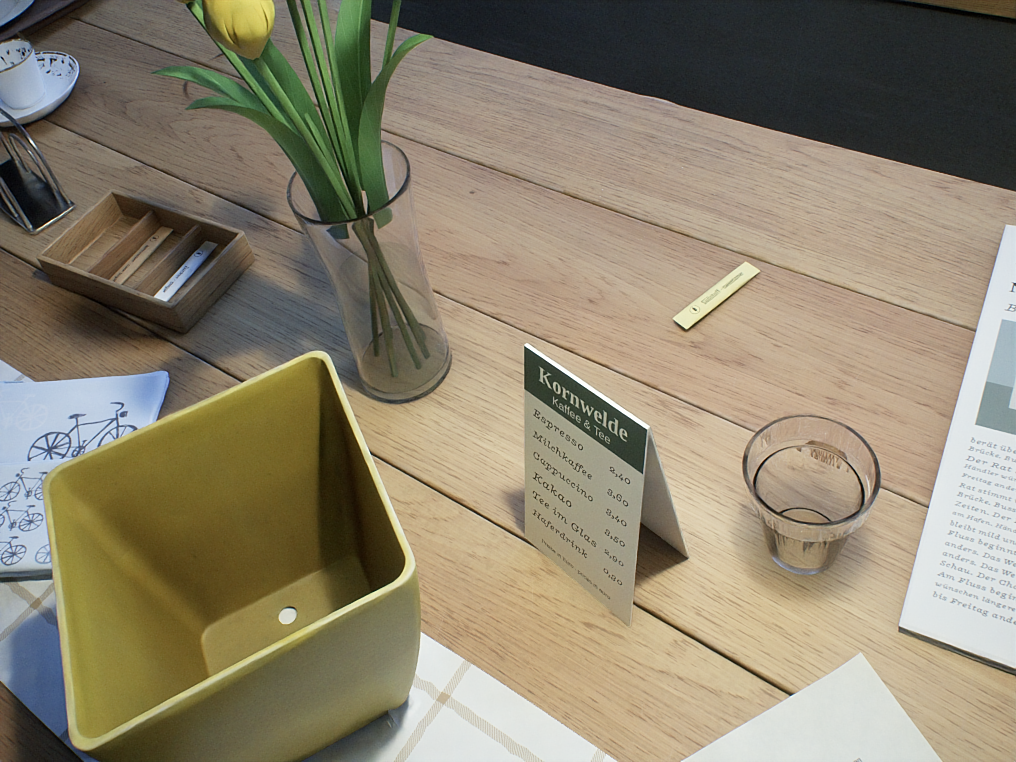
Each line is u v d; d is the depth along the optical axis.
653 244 0.927
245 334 0.932
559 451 0.653
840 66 1.791
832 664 0.643
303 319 0.934
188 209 1.074
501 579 0.720
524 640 0.686
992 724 0.607
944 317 0.816
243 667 0.516
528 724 0.647
